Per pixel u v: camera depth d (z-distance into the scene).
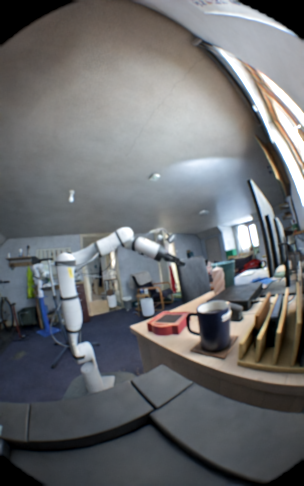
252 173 1.733
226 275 0.751
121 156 1.267
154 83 0.552
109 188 1.810
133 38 0.199
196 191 2.302
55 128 0.684
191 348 0.299
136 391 0.165
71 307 0.503
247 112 0.716
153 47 0.276
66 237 3.198
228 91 0.560
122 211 2.669
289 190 1.050
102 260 6.437
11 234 2.114
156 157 1.378
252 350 0.198
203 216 3.801
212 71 0.420
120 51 0.277
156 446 0.067
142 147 1.198
